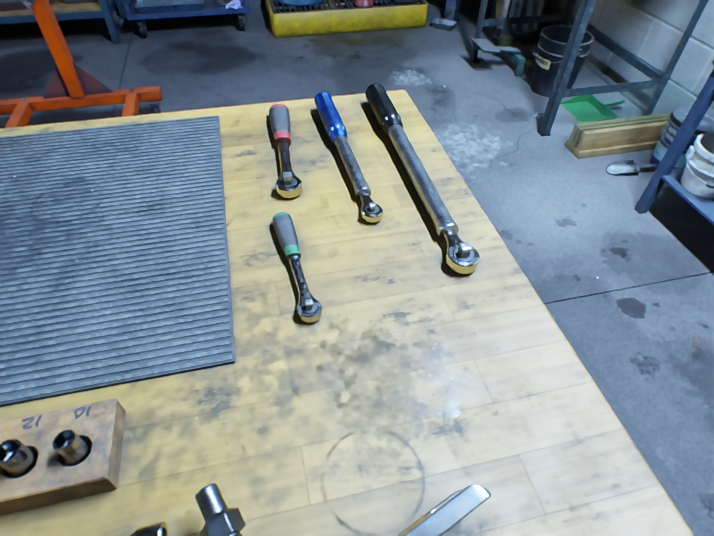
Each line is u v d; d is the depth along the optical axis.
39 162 0.588
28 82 2.672
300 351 0.408
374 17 3.216
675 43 2.301
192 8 3.125
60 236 0.498
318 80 2.747
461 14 3.534
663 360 1.465
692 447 1.276
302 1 3.167
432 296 0.453
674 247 1.818
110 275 0.460
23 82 2.671
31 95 2.568
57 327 0.417
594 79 2.813
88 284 0.452
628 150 2.263
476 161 2.200
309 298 0.434
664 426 1.316
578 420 0.369
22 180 0.564
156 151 0.611
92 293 0.445
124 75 2.751
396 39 3.185
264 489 0.330
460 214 0.538
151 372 0.387
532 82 2.684
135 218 0.519
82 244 0.491
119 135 0.635
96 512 0.318
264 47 3.059
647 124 2.213
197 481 0.333
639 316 1.583
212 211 0.530
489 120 2.461
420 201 0.553
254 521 0.316
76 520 0.314
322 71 2.829
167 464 0.340
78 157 0.599
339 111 0.696
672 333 1.537
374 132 0.657
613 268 1.736
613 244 1.825
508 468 0.342
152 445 0.350
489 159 2.213
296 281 0.451
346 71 2.835
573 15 2.969
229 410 0.370
